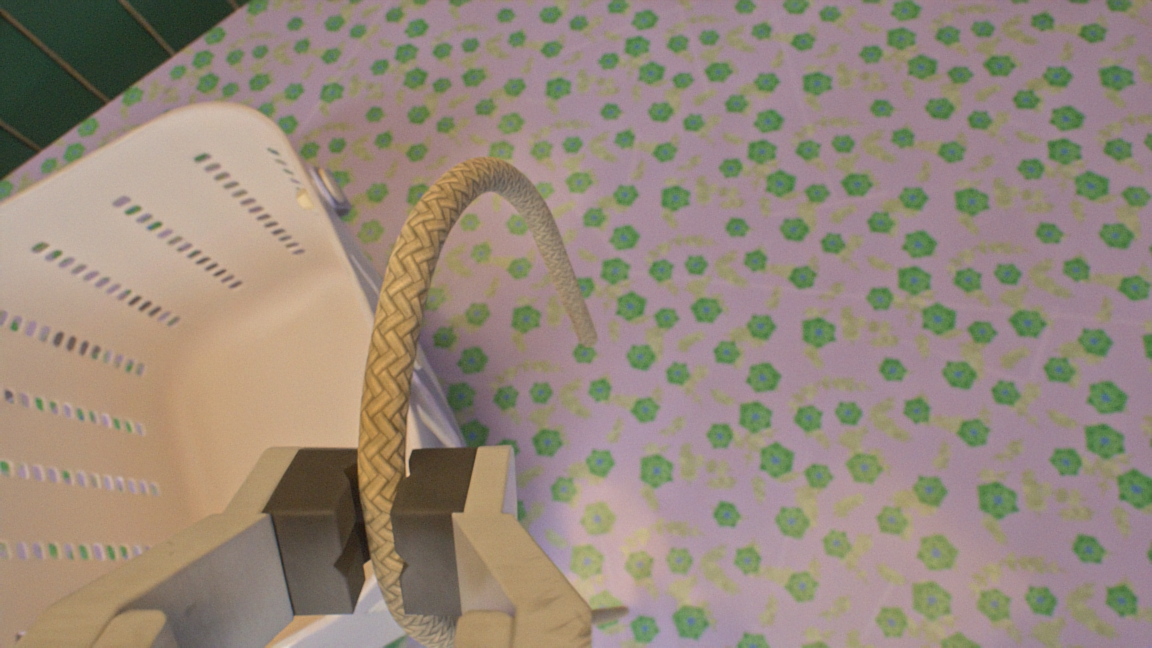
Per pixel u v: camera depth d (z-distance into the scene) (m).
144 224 0.469
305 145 0.657
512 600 0.078
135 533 0.466
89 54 0.909
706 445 0.502
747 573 0.469
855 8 0.607
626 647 0.465
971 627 0.437
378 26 0.693
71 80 0.916
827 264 0.533
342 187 0.633
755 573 0.468
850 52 0.593
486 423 0.534
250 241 0.524
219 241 0.511
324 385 0.565
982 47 0.574
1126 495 0.447
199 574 0.085
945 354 0.496
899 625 0.444
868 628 0.446
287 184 0.475
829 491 0.478
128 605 0.078
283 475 0.100
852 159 0.559
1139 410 0.463
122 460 0.491
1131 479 0.450
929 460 0.474
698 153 0.584
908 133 0.559
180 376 0.573
